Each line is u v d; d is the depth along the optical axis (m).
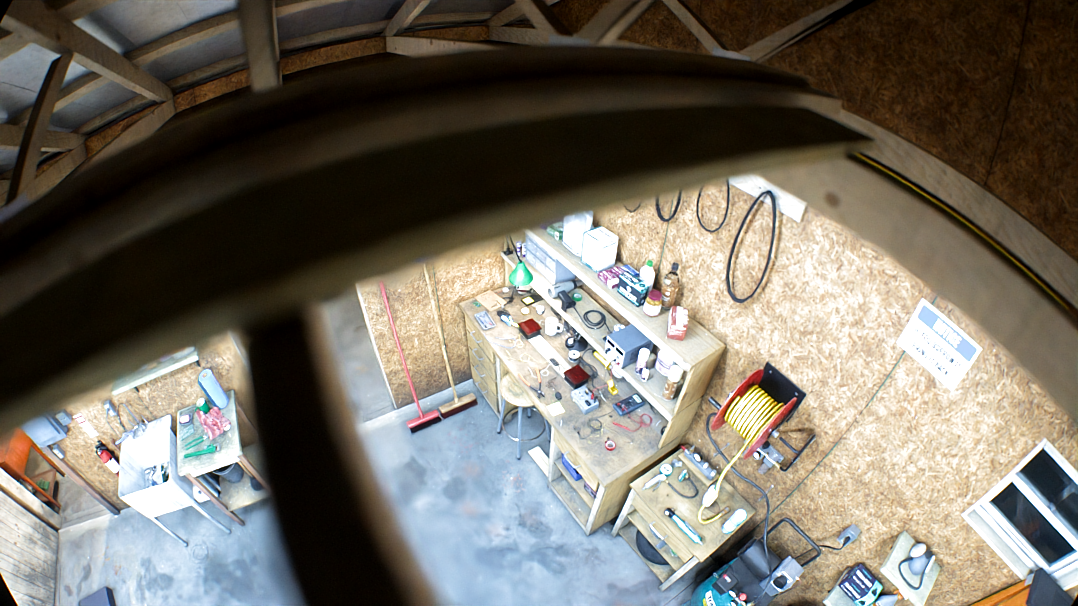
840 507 1.457
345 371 3.696
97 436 1.689
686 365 1.767
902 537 1.107
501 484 2.943
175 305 0.137
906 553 1.042
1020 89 0.467
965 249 0.308
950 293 0.339
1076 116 0.332
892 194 0.381
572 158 0.258
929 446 1.030
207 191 0.234
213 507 2.382
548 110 0.367
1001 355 0.736
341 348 3.921
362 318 4.277
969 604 0.742
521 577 2.380
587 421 2.356
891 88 0.866
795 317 1.513
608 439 2.266
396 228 0.185
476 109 0.329
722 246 1.742
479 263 3.082
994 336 0.287
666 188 0.257
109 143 0.682
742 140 0.329
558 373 2.616
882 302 1.149
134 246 0.177
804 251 1.392
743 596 1.557
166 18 0.717
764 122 0.406
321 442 0.120
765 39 0.936
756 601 1.469
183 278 0.152
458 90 0.339
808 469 1.606
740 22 1.232
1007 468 0.698
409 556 0.120
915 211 0.359
